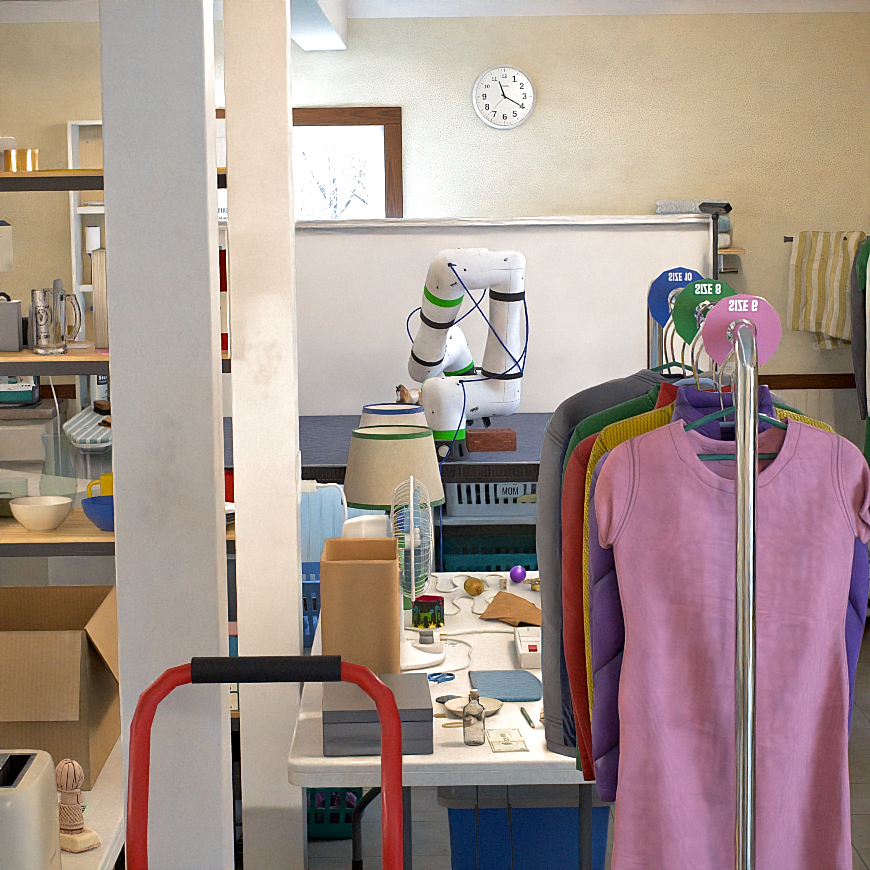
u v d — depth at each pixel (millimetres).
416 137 8553
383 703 2625
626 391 2997
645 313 7916
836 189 8588
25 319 5372
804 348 8663
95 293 5234
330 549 4516
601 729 2529
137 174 2937
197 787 3040
